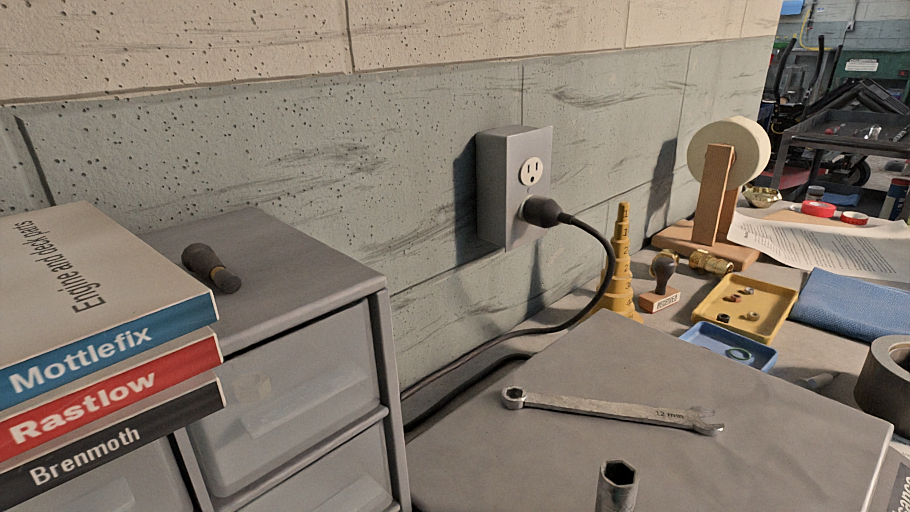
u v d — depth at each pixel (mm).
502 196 482
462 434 371
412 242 469
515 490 325
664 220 878
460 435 370
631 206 771
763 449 351
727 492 319
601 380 423
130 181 295
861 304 645
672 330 613
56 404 129
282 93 343
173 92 298
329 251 269
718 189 749
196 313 154
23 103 253
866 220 904
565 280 693
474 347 587
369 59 383
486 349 582
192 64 300
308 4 338
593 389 413
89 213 227
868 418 375
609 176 696
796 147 3538
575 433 369
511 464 344
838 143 1736
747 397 400
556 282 677
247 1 312
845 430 365
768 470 334
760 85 1030
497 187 483
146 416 142
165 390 148
